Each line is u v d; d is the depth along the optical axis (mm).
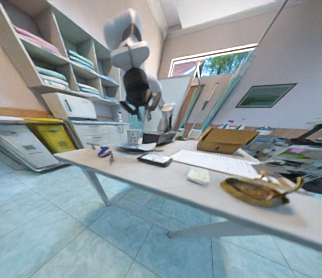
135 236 611
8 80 874
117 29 228
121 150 409
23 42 716
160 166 280
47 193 909
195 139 796
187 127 3037
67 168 1379
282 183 225
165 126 587
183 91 1681
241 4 1253
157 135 477
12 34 664
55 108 1070
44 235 587
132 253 531
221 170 270
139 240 591
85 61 1040
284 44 1551
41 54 843
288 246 608
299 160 1206
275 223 130
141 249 550
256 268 503
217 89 2204
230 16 1562
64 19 809
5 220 656
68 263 480
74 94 1164
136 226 670
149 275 458
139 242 582
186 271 478
